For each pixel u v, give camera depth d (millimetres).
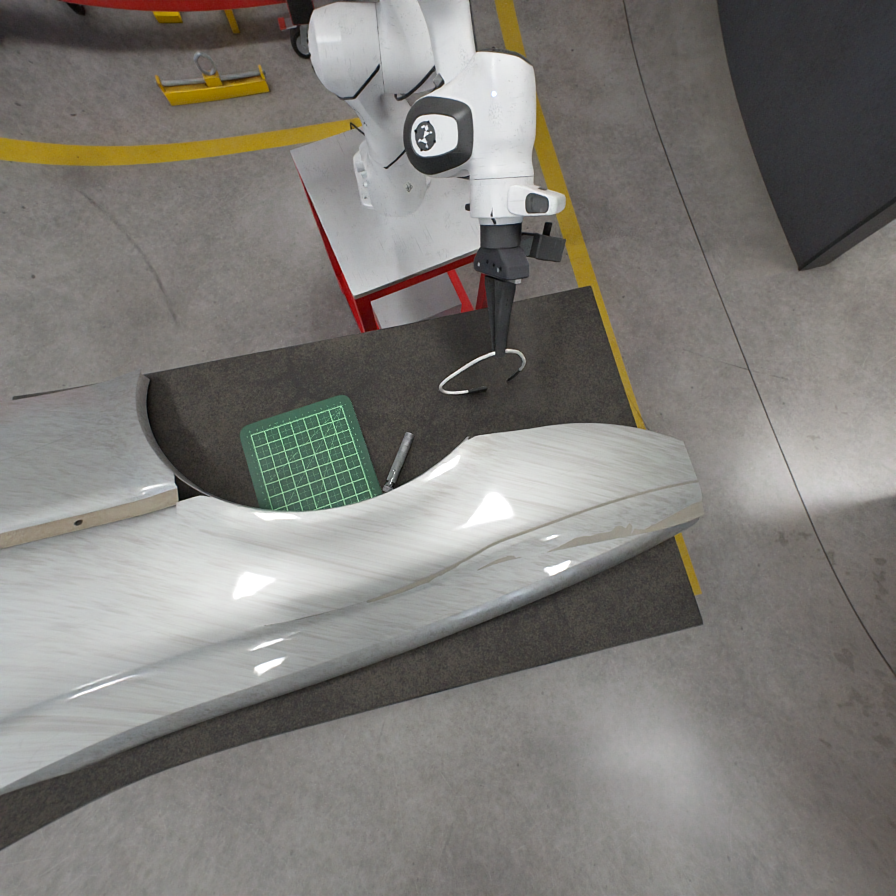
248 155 1989
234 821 1454
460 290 1706
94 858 1445
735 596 1632
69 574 729
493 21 2169
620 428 796
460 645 826
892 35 1661
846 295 1900
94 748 698
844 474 1738
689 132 2062
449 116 596
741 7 2080
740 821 1491
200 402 914
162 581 716
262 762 1487
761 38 1997
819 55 1814
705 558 1658
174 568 720
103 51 2055
